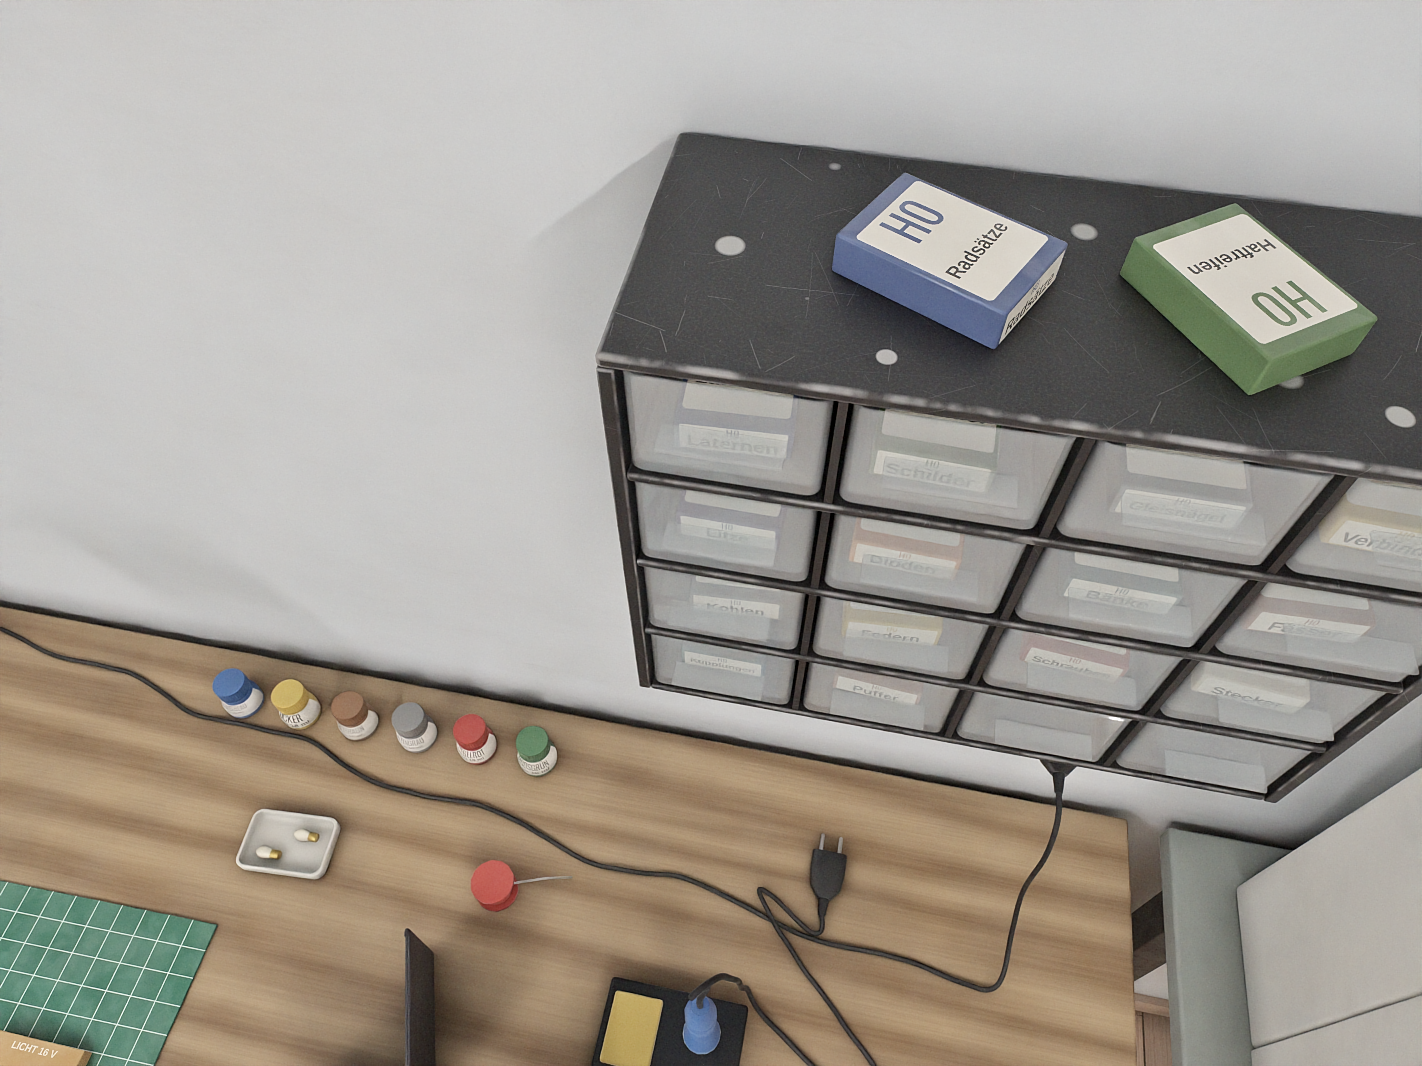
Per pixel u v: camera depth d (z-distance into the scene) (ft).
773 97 1.540
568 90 1.601
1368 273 1.400
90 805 3.391
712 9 1.447
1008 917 3.172
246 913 3.185
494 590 3.028
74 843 3.316
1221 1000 3.030
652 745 3.511
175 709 3.595
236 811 3.377
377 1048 2.960
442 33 1.564
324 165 1.825
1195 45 1.355
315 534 2.967
